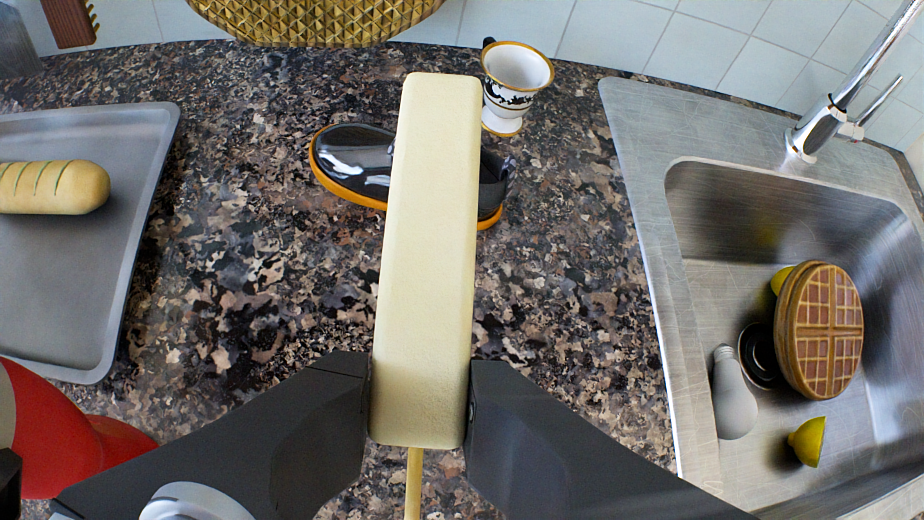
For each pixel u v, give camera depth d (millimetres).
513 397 111
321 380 109
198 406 284
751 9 416
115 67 405
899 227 529
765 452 502
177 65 415
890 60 439
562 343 346
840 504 358
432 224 138
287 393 101
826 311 528
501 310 351
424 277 133
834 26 415
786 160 490
